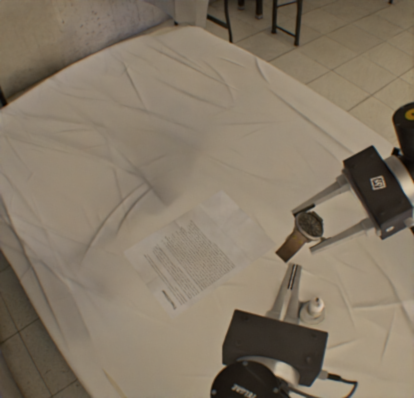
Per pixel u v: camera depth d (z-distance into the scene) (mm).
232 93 1009
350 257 711
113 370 617
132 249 753
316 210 779
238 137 912
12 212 794
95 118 990
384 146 853
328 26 2580
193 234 764
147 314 674
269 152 879
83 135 955
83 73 1107
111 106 1013
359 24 2596
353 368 590
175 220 786
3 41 2076
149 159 889
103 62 1135
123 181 856
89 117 994
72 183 864
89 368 625
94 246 762
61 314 678
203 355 625
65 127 979
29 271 733
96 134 952
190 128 940
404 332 615
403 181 447
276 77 1030
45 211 817
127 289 705
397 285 668
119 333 653
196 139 917
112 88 1061
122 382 605
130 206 814
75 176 876
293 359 374
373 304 652
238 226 768
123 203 820
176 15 2026
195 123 950
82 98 1045
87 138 947
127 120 975
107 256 748
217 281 703
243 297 682
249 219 776
